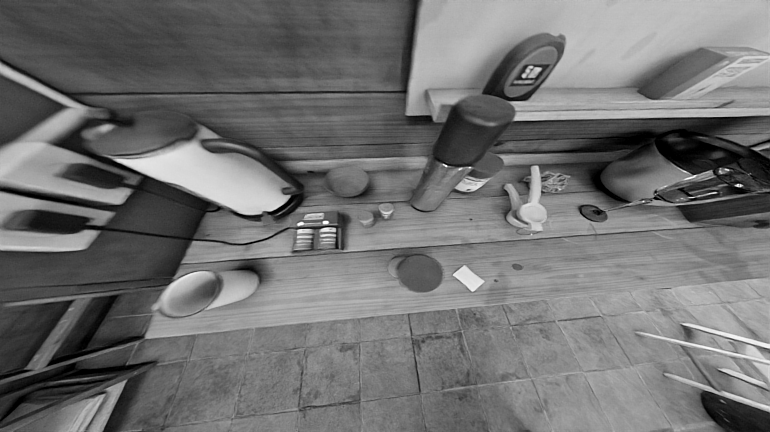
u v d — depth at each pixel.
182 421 0.769
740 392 0.877
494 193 0.419
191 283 0.251
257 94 0.242
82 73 0.202
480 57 0.202
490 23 0.173
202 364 0.867
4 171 0.171
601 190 0.435
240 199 0.278
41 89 0.204
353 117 0.291
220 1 0.157
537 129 0.354
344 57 0.206
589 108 0.216
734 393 0.874
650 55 0.214
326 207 0.384
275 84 0.230
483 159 0.335
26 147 0.187
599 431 0.793
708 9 0.175
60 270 0.211
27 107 0.202
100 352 0.768
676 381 0.891
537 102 0.203
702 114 0.241
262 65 0.208
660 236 0.373
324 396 0.823
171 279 0.333
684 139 0.358
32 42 0.174
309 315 0.279
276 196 0.324
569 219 0.388
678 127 0.381
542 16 0.171
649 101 0.213
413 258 0.151
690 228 0.386
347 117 0.290
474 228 0.369
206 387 0.826
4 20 0.158
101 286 0.251
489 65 0.212
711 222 0.380
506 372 0.889
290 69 0.214
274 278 0.306
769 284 1.161
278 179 0.328
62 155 0.203
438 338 0.953
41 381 0.758
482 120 0.140
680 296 1.105
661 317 1.039
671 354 0.949
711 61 0.194
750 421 0.737
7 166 0.173
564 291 0.310
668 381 0.891
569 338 0.972
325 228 0.311
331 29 0.181
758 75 0.252
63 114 0.218
